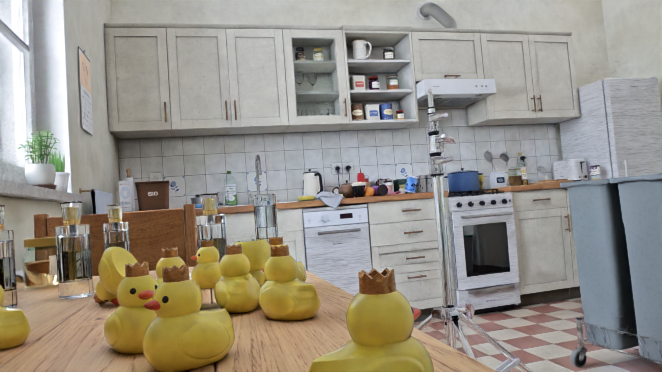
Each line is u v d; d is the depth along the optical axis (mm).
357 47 3702
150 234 1203
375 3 4028
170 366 285
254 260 511
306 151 3803
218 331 300
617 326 2116
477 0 4269
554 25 4455
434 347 301
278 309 404
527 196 3605
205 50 3356
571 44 4100
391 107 3721
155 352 284
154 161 3523
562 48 4084
